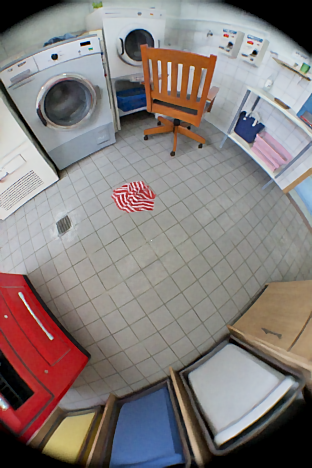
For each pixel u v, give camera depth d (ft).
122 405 1.790
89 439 0.821
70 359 1.965
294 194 3.989
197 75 1.873
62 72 1.688
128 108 4.524
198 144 4.614
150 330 2.768
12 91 1.391
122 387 2.237
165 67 1.947
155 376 2.354
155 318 2.860
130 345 2.647
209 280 3.107
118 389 2.213
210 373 1.729
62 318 2.820
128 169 4.172
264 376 0.983
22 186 3.269
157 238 3.460
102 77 2.255
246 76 2.417
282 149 3.056
